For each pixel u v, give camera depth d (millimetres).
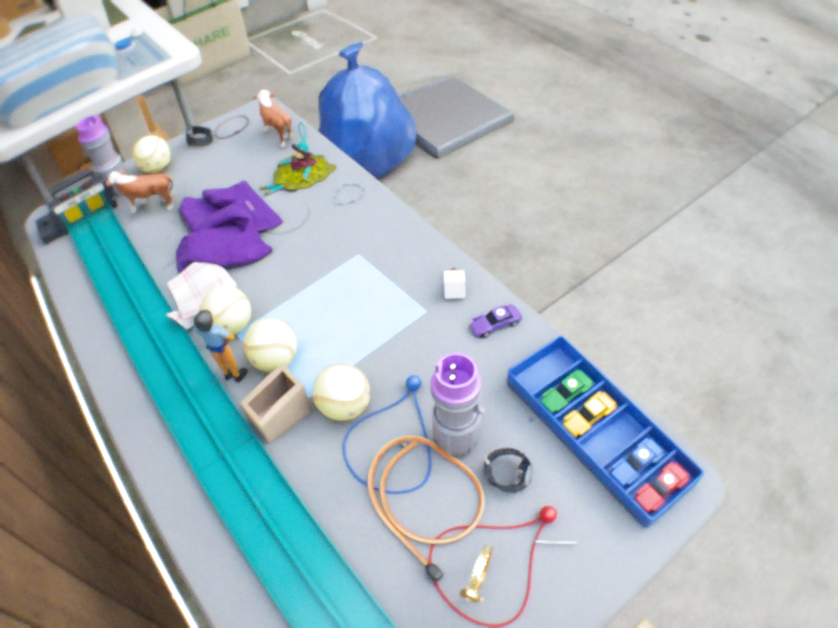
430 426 821
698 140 2412
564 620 652
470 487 763
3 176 2239
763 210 2135
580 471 769
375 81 2094
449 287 938
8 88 1292
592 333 1821
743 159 2328
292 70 2884
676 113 2538
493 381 861
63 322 963
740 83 2703
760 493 1468
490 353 891
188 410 844
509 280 1967
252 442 810
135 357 907
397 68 2839
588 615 654
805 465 1504
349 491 766
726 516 1438
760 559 1358
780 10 3269
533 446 795
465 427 734
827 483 1464
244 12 3101
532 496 751
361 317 943
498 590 679
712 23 3114
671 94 2636
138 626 936
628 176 2273
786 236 2047
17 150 1364
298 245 1048
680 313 1852
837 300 1854
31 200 2118
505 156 2371
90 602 800
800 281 1912
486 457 767
